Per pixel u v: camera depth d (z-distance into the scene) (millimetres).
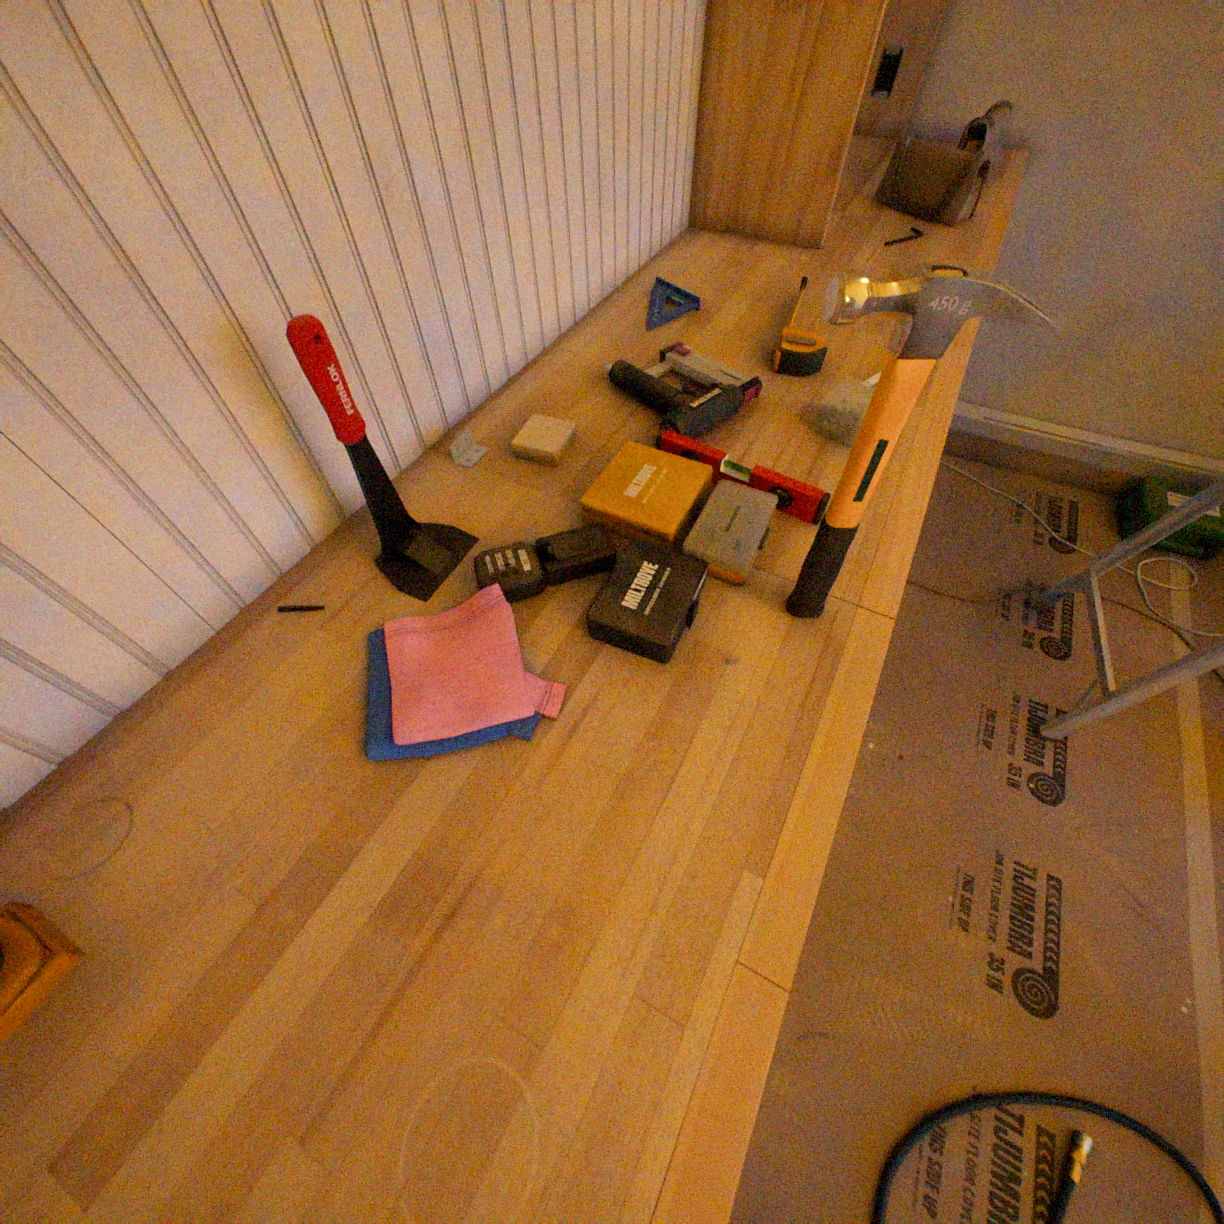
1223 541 1744
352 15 485
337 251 547
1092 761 1414
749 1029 376
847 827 1324
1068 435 1948
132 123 388
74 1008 390
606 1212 326
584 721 516
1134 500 1876
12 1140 349
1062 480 2044
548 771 487
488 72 627
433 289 670
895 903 1225
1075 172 1511
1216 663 1120
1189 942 1177
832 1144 997
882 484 708
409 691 512
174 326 451
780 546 645
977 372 1950
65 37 349
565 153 790
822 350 837
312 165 498
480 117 639
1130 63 1347
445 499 703
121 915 424
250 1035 378
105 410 431
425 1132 348
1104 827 1317
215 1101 359
